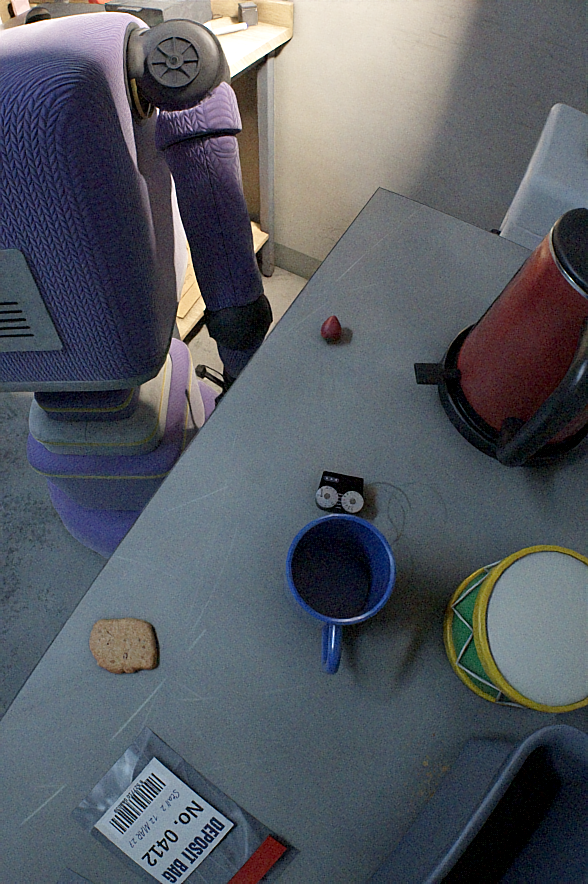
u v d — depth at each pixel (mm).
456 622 391
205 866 319
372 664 401
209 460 486
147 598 425
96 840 331
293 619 418
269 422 505
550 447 468
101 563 1310
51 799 344
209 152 504
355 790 354
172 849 324
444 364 512
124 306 553
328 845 334
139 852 321
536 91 863
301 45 1045
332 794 353
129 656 396
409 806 347
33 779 351
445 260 614
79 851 325
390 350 547
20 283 503
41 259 482
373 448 493
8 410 1525
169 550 445
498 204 1140
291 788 356
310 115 1207
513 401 427
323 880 320
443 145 1090
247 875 315
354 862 327
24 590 1270
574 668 321
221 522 457
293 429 502
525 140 968
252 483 475
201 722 379
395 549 446
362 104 1108
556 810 304
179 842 327
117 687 390
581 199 575
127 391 869
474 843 326
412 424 505
